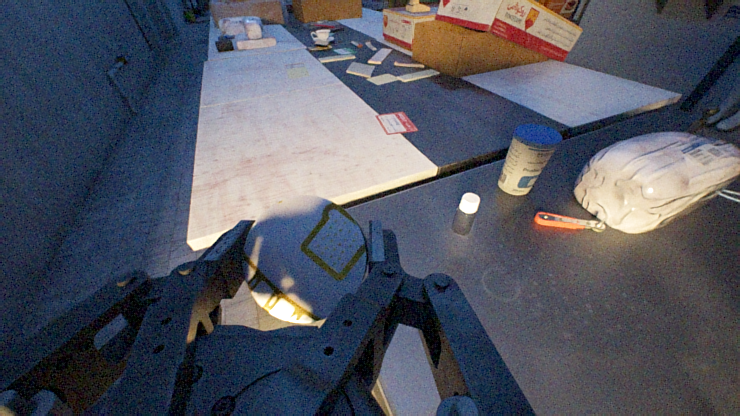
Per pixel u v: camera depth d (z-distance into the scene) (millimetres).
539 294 411
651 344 354
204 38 6249
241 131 843
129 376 57
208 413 56
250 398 59
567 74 1160
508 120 850
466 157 698
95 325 77
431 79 1159
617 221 492
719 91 2557
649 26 2857
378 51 1506
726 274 427
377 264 100
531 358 346
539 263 452
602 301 400
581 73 1165
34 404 63
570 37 1262
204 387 61
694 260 448
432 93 1038
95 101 2436
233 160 718
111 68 2920
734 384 319
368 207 567
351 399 58
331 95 1051
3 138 1481
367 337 69
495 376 62
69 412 68
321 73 1265
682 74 2742
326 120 885
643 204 450
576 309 392
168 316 72
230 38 1914
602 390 318
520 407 56
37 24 2022
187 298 78
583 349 352
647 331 367
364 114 912
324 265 120
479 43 1096
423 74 1185
